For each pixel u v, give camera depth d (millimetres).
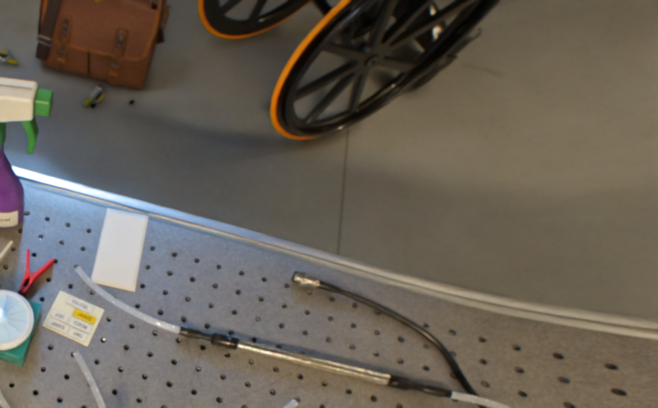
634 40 1964
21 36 2020
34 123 465
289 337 545
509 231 1683
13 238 589
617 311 1571
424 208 1719
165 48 2008
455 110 1893
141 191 1726
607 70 1925
